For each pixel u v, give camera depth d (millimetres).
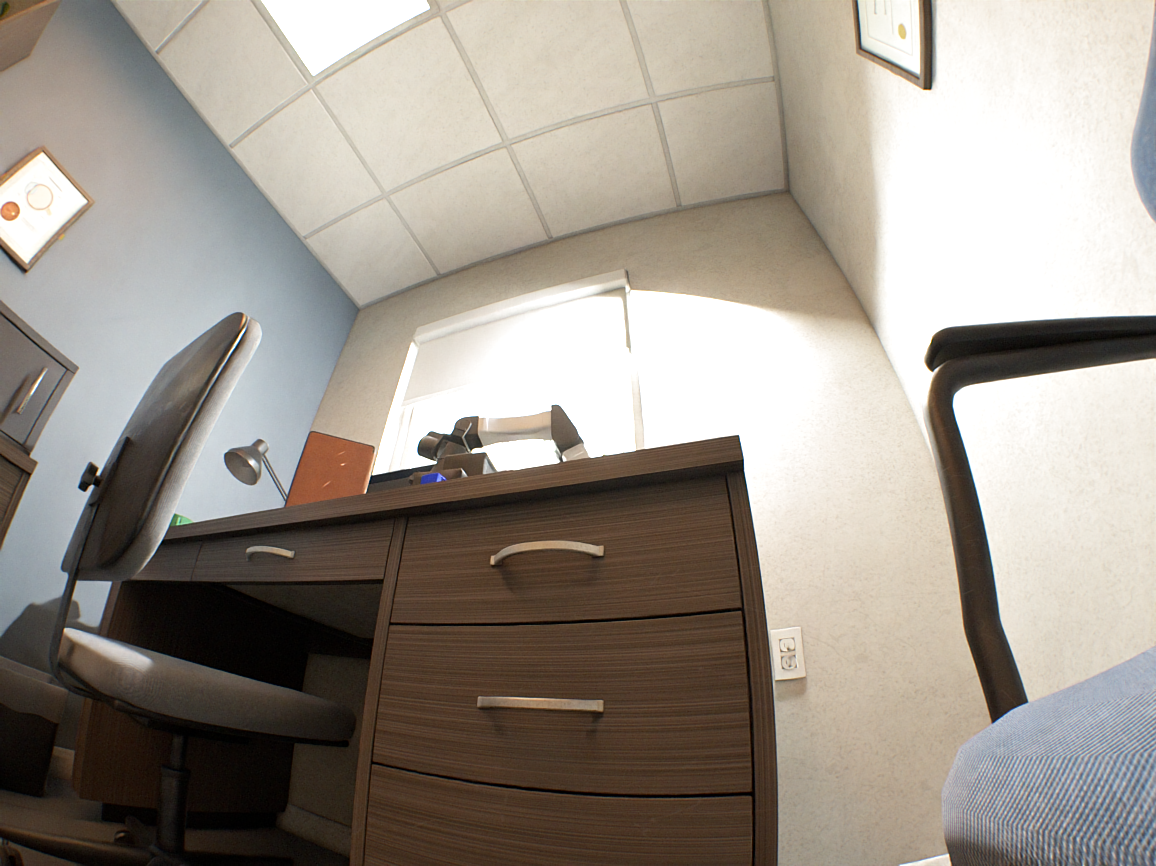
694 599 402
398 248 2065
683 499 454
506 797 365
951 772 97
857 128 884
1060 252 380
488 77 1363
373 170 1692
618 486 486
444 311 2044
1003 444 650
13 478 554
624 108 1465
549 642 429
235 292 1603
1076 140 259
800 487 1085
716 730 339
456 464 883
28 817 397
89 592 946
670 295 1583
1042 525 541
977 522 184
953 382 224
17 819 362
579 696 393
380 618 510
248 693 506
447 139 1590
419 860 352
